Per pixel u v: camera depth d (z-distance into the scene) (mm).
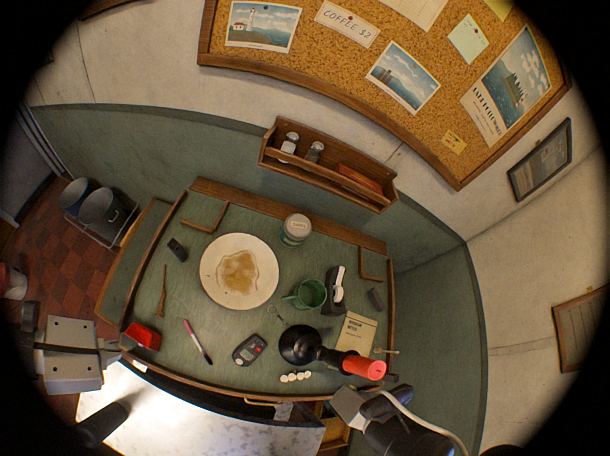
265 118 355
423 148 320
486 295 422
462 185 364
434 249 737
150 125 343
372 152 394
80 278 495
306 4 112
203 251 415
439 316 632
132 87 212
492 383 195
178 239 415
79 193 521
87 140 319
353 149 387
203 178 551
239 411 476
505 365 191
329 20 137
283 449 269
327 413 717
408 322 816
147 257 332
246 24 145
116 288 402
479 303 441
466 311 493
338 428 648
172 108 306
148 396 224
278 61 221
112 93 199
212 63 208
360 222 657
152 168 518
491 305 379
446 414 268
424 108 242
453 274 649
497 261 416
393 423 94
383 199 410
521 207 325
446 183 400
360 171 442
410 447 50
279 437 303
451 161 324
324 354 253
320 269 548
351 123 338
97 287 564
